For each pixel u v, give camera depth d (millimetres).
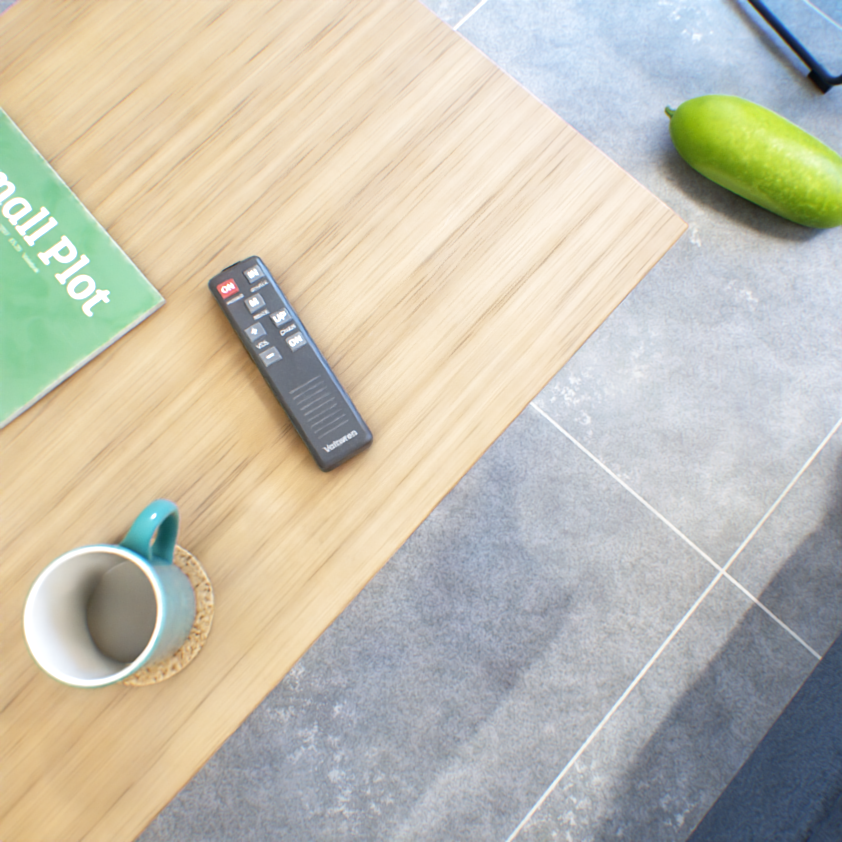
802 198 1067
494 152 649
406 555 1016
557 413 1068
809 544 1045
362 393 599
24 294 595
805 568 1038
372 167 641
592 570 1024
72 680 448
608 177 649
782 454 1071
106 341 590
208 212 625
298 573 566
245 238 622
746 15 1226
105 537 565
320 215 629
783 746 800
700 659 1005
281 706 968
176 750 536
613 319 1103
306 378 576
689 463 1062
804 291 1126
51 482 572
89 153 631
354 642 989
